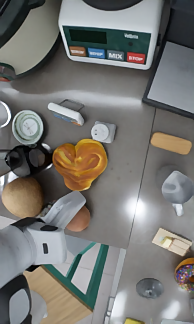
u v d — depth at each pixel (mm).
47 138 539
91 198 540
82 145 477
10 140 564
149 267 537
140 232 526
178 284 483
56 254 332
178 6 156
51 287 720
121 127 492
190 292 523
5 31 308
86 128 511
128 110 482
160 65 413
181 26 329
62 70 500
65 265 1669
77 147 487
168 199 416
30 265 333
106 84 483
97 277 883
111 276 1592
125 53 376
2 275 268
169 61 408
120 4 307
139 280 550
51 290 723
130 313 576
